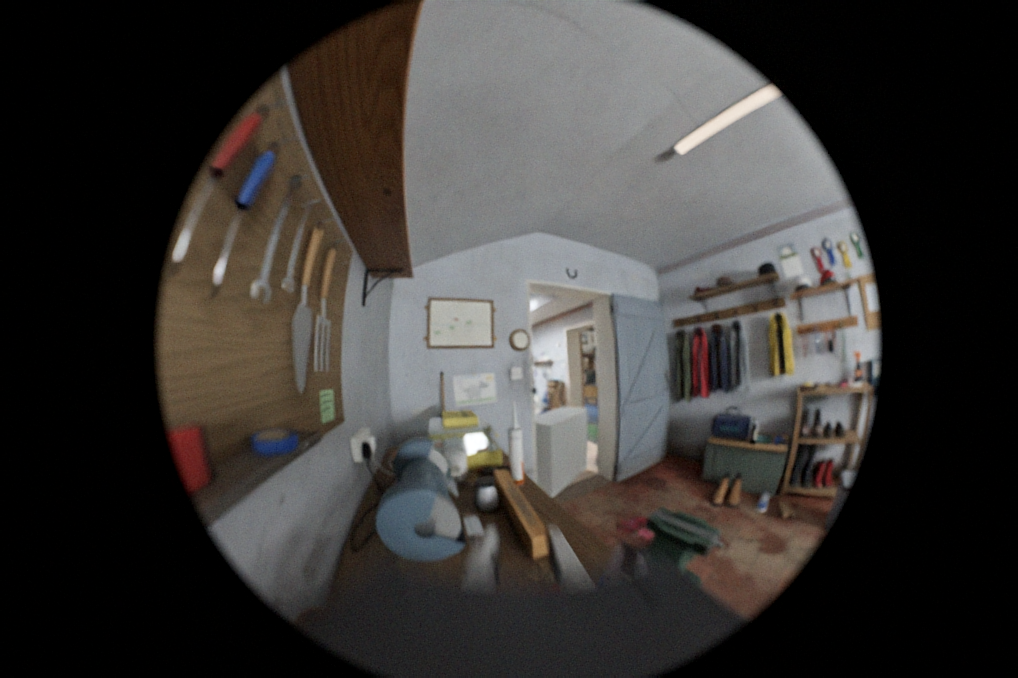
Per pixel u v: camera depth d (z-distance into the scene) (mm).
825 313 634
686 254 2046
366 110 169
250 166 75
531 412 1657
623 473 1875
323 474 331
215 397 84
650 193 1211
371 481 654
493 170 817
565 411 2350
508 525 462
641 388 2065
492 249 1675
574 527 433
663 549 220
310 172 211
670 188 1108
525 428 1626
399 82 141
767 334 1243
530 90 416
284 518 150
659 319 2253
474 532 330
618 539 1069
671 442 2253
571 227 1772
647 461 2006
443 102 374
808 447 672
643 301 2208
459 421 887
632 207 1410
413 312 1404
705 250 1822
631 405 1967
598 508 1502
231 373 115
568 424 2087
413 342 1388
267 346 194
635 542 992
